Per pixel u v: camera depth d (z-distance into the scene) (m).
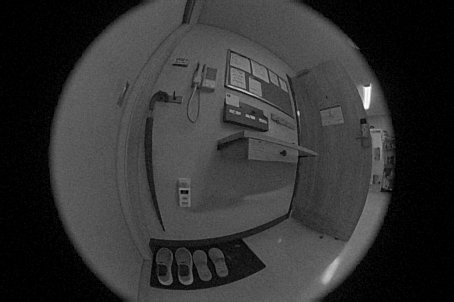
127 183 0.307
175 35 0.303
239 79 0.655
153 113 0.471
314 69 0.544
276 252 0.473
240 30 0.600
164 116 0.498
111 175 0.241
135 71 0.239
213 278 0.287
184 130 0.546
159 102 0.479
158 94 0.433
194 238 0.568
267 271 0.308
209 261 0.434
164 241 0.481
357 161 0.289
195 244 0.565
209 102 0.592
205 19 0.400
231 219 0.669
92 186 0.118
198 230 0.580
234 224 0.680
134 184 0.392
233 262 0.433
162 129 0.499
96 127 0.133
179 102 0.514
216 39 0.577
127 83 0.230
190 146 0.561
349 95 0.252
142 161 0.460
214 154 0.613
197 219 0.579
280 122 0.813
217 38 0.581
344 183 0.408
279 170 0.833
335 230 0.329
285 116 0.872
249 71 0.694
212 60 0.582
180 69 0.503
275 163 0.808
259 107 0.737
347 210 0.293
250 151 0.344
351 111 0.293
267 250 0.520
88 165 0.108
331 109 0.524
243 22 0.438
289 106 0.897
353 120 0.295
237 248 0.581
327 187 0.592
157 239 0.462
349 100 0.275
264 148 0.368
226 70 0.610
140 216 0.397
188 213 0.558
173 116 0.518
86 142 0.095
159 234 0.476
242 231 0.711
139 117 0.393
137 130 0.401
